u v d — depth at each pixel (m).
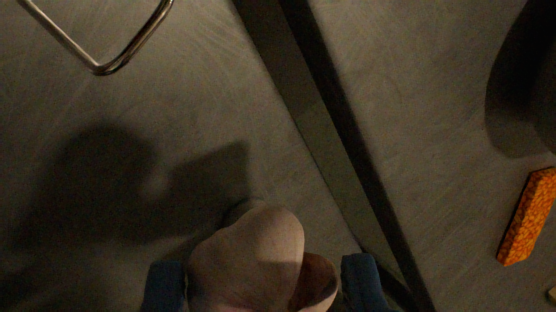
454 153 0.645
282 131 0.561
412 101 0.571
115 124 0.468
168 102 0.483
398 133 0.582
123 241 0.525
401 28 0.519
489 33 0.582
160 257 0.556
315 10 0.463
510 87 0.640
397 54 0.531
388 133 0.574
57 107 0.438
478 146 0.661
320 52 0.498
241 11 1.274
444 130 0.617
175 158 0.512
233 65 0.499
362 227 2.240
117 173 0.490
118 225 0.515
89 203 0.490
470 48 0.578
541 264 0.877
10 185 0.448
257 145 0.553
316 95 1.495
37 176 0.456
